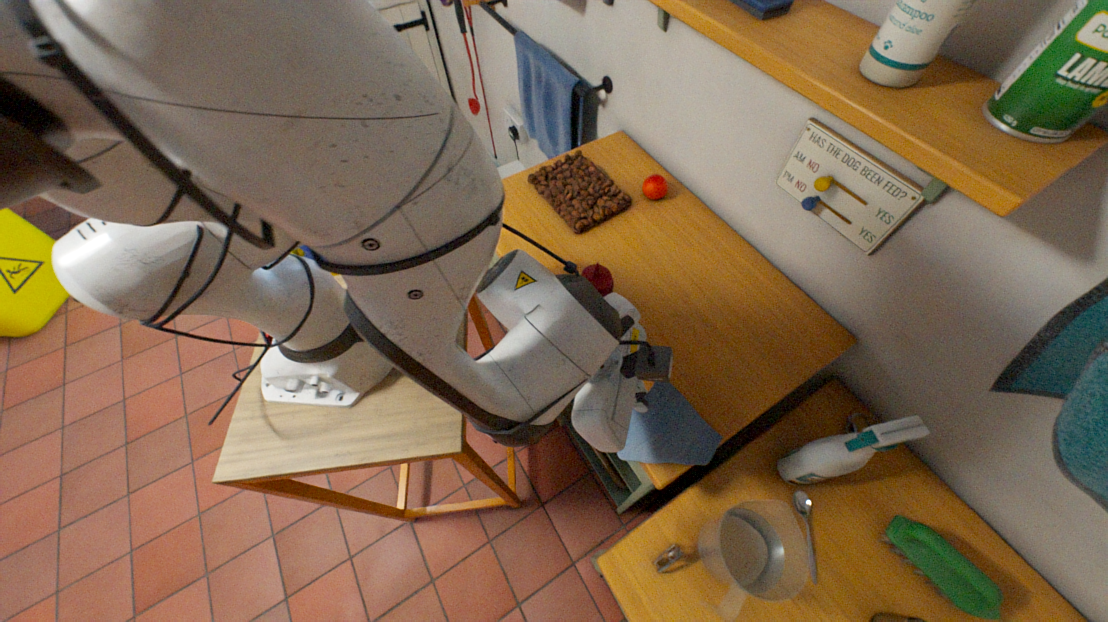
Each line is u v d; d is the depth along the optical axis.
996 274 0.523
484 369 0.379
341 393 0.674
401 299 0.226
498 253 0.856
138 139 0.135
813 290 0.784
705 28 0.527
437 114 0.186
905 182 0.552
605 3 0.886
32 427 1.528
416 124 0.175
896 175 0.558
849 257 0.687
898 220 0.582
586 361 0.388
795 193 0.705
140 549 1.319
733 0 0.533
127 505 1.388
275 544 1.328
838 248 0.697
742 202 0.835
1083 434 0.424
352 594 1.255
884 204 0.588
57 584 1.271
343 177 0.164
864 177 0.594
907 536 0.632
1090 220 0.431
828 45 0.479
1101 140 0.385
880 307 0.681
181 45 0.123
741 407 0.674
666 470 0.622
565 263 0.437
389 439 0.643
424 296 0.229
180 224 0.382
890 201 0.579
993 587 0.573
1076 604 0.630
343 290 0.592
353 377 0.646
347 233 0.183
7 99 0.132
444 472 1.443
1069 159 0.371
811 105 0.625
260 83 0.136
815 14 0.521
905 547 0.640
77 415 1.552
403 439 0.643
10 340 1.725
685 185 0.963
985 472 0.657
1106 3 0.313
